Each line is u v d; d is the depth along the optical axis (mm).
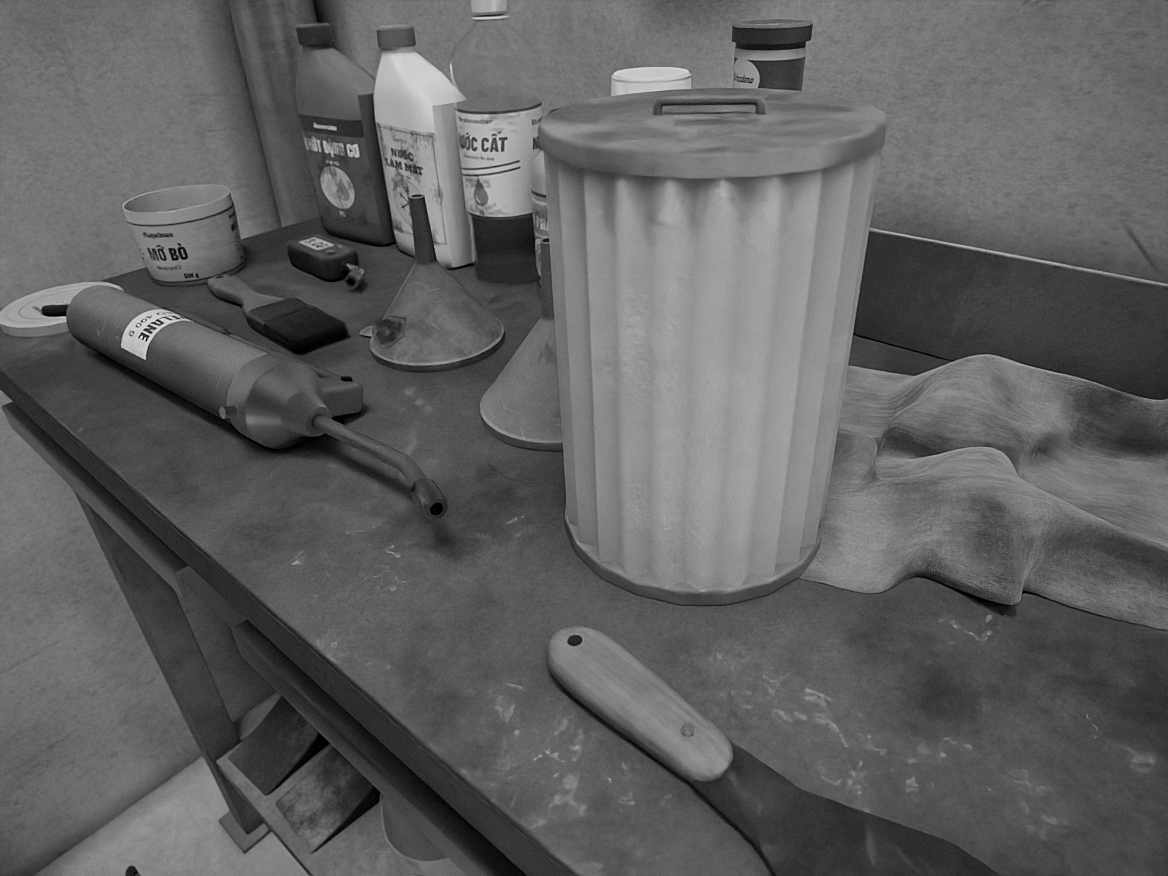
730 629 376
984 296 562
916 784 304
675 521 370
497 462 507
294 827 992
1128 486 456
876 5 554
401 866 830
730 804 293
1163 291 487
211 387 522
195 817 1213
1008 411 478
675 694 326
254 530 457
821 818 288
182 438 549
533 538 440
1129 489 454
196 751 1294
